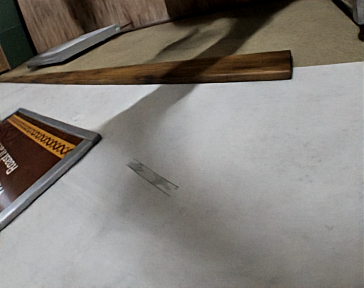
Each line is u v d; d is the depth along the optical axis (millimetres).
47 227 178
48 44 2784
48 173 267
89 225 181
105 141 340
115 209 199
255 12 927
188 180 216
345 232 84
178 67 515
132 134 339
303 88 296
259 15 847
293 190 155
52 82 857
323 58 352
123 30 1861
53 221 188
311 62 357
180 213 177
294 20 633
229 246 128
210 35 783
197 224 159
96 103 512
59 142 363
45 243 153
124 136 340
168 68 531
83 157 310
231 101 340
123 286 105
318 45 409
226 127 283
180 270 116
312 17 602
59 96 666
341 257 62
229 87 385
